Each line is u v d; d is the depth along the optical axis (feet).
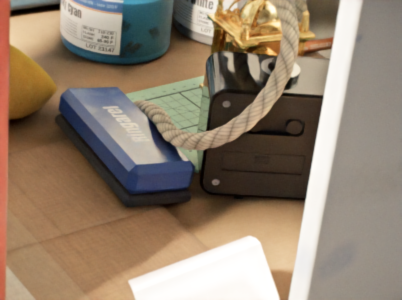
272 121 2.394
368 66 1.302
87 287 2.139
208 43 3.194
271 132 2.403
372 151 1.380
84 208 2.377
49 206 2.370
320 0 3.434
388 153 1.398
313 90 2.362
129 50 3.006
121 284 2.158
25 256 2.206
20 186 2.428
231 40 2.770
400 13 1.289
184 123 2.764
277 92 2.284
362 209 1.424
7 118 1.741
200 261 2.024
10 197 2.386
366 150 1.372
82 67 2.999
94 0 2.938
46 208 2.363
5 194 1.807
